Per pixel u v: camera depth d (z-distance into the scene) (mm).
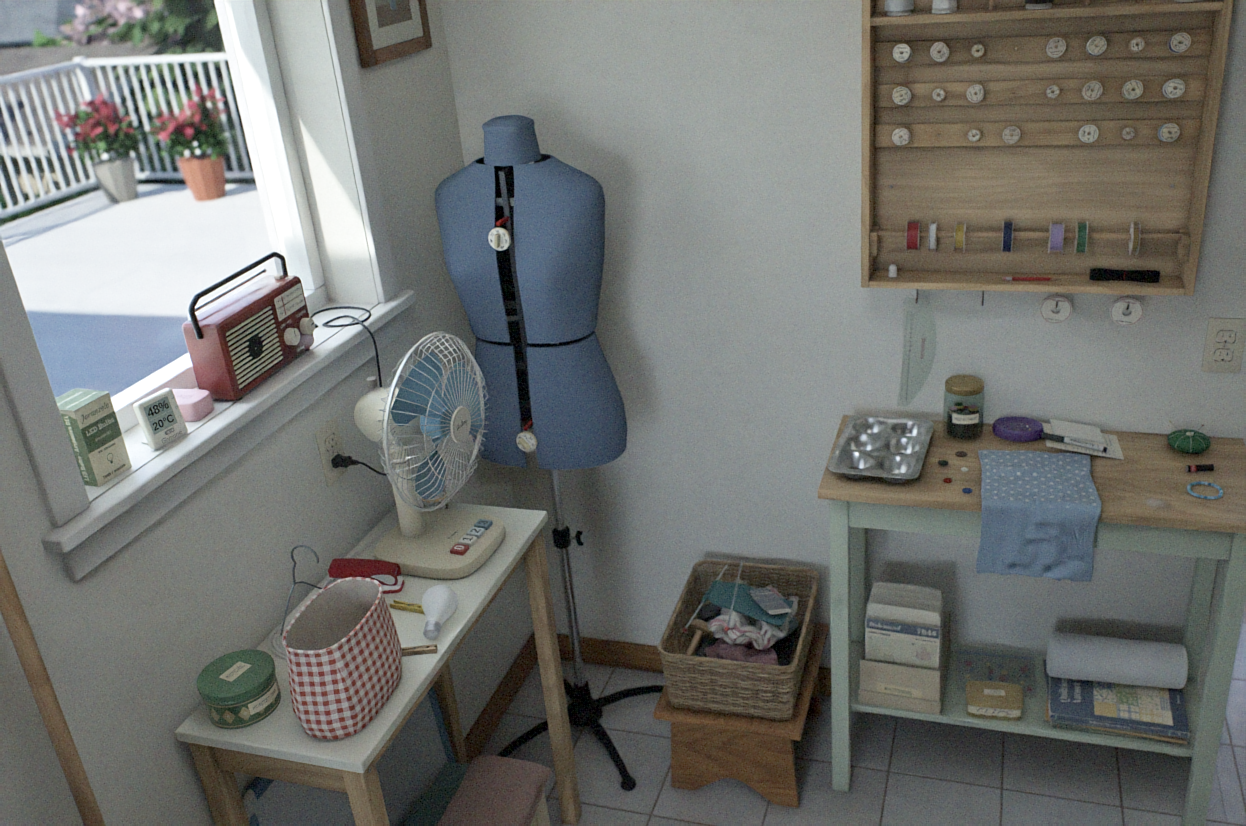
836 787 2547
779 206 2344
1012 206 2195
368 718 1661
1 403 1387
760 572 2687
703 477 2688
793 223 2350
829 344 2443
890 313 2371
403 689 1743
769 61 2222
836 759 2512
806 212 2332
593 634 3006
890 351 2408
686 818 2511
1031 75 2084
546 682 2352
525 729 2823
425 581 2017
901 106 2166
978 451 2280
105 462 1573
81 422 1530
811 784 2574
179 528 1704
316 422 2030
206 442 1692
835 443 2378
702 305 2494
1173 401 2272
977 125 2139
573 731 2802
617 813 2541
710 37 2237
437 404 1954
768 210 2355
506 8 2337
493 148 2152
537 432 2340
